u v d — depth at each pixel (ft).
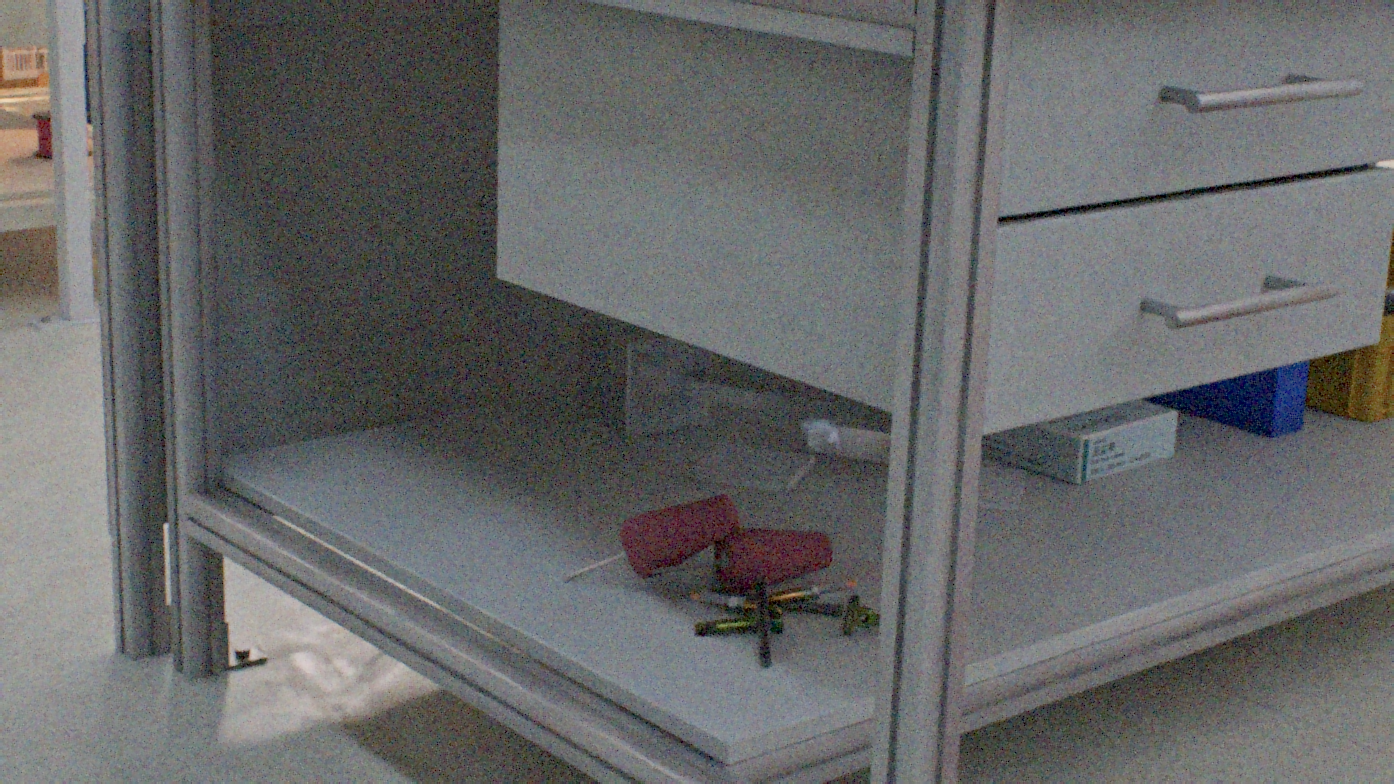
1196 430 7.693
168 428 6.860
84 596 7.668
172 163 6.566
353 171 7.397
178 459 6.837
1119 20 4.322
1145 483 7.092
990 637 5.778
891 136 4.405
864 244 4.513
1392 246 9.827
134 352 6.887
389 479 6.868
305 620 7.526
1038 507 6.821
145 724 6.682
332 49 7.238
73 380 10.265
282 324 7.359
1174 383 4.712
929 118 4.116
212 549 6.948
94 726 6.656
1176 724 6.942
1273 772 6.628
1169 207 4.561
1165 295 4.621
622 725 5.321
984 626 5.851
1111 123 4.379
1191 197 4.631
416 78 7.470
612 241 5.177
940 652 4.376
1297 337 4.967
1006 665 5.687
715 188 4.855
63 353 10.714
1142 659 6.067
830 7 4.296
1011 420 4.395
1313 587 6.540
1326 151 4.871
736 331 4.873
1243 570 6.337
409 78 7.453
